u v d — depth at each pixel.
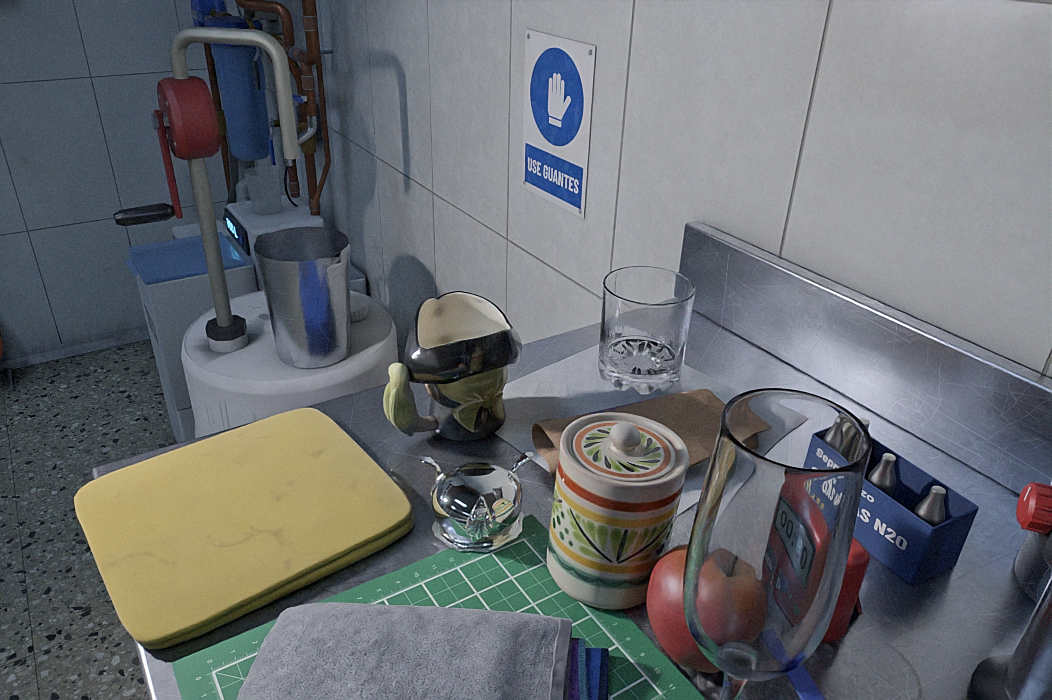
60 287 2.337
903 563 0.508
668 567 0.433
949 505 0.519
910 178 0.626
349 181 1.725
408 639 0.423
